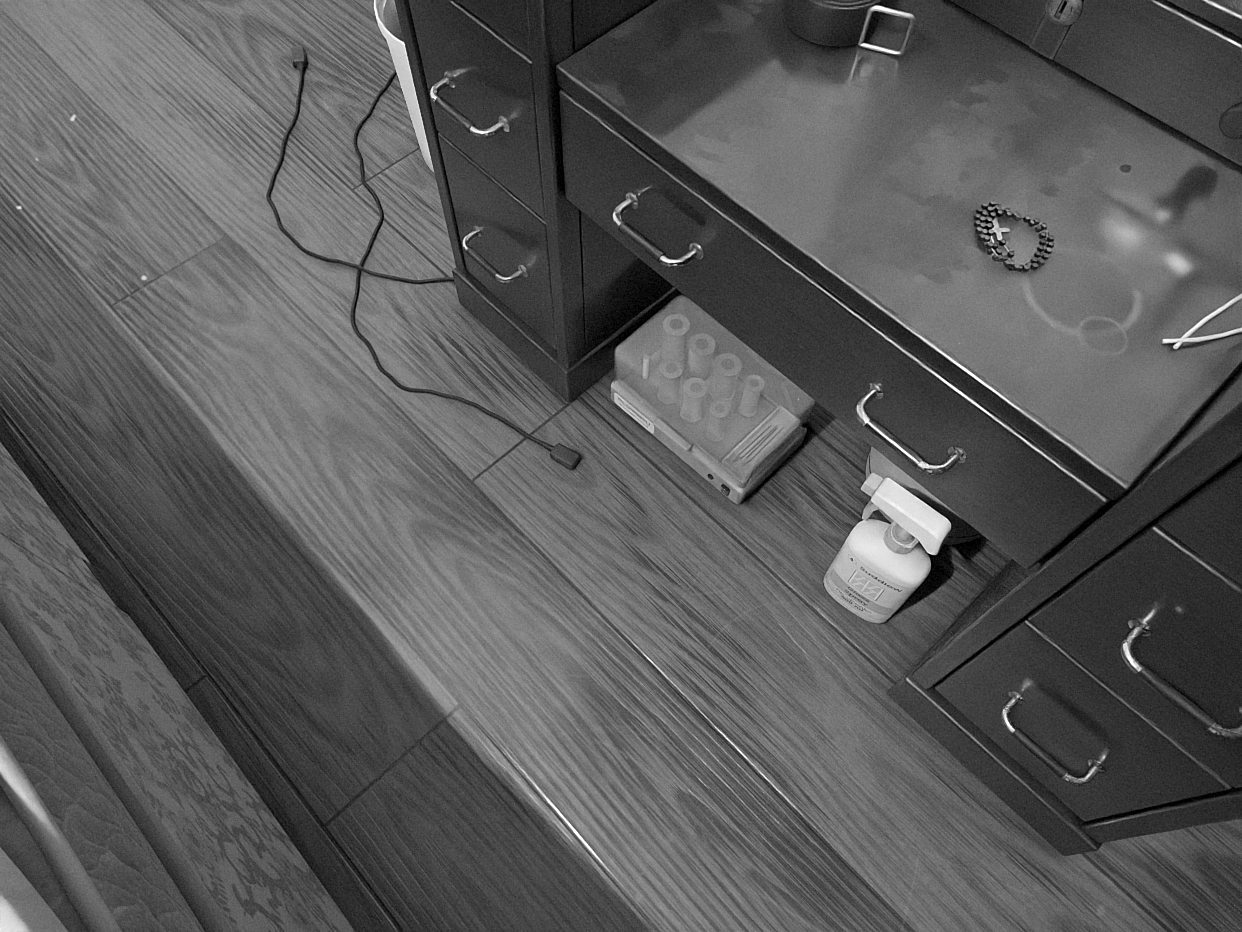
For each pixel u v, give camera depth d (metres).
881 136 0.727
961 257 0.670
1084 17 0.724
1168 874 0.966
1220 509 0.532
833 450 1.196
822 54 0.770
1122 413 0.609
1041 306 0.650
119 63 1.521
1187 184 0.704
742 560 1.123
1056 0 0.728
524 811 0.987
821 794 0.998
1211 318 0.646
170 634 1.075
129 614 1.086
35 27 1.557
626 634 1.079
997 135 0.728
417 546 1.129
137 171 1.412
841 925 0.939
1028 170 0.710
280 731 1.024
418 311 1.296
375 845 0.971
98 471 1.174
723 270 0.767
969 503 0.717
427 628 1.080
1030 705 0.835
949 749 1.012
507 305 1.184
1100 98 0.747
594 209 0.865
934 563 1.124
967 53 0.771
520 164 0.907
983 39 0.779
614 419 1.216
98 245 1.344
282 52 1.540
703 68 0.762
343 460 1.184
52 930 0.449
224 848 0.715
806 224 0.684
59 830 0.499
